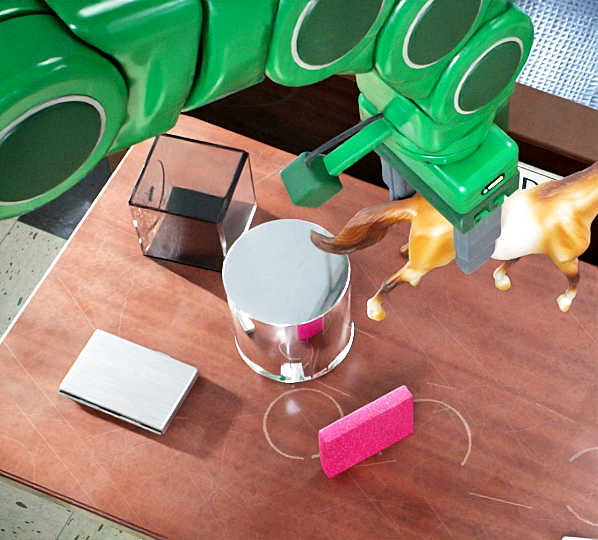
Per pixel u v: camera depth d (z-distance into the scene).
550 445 1.200
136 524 1.159
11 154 0.537
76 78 0.533
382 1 0.649
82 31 0.539
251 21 0.595
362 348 1.241
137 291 1.263
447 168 0.865
